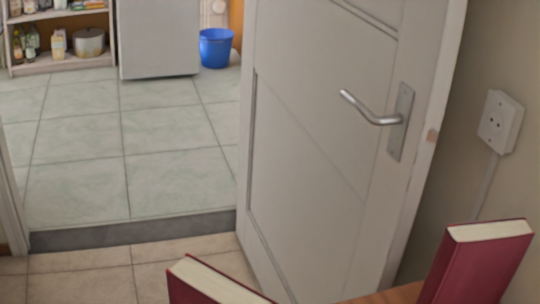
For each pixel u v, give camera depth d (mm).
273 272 1586
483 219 832
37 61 3384
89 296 1658
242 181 1819
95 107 2956
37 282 1676
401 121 782
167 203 2181
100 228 1994
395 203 838
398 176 820
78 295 1654
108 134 2678
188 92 3207
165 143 2631
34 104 2957
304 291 1360
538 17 634
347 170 1004
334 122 1035
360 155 943
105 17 3596
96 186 2250
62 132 2667
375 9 840
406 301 775
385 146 850
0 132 1600
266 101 1482
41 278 1698
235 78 3450
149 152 2542
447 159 932
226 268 1853
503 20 721
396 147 810
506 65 734
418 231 1056
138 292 1706
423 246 1039
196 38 3248
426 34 694
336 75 998
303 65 1154
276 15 1280
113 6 3578
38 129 2681
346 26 928
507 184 761
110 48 3642
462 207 894
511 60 719
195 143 2649
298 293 1410
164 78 3390
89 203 2134
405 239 872
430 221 1007
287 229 1438
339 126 1015
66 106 2951
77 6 3240
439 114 734
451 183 925
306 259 1317
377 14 836
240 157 1805
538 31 641
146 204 2163
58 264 1779
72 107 2943
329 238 1156
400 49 766
